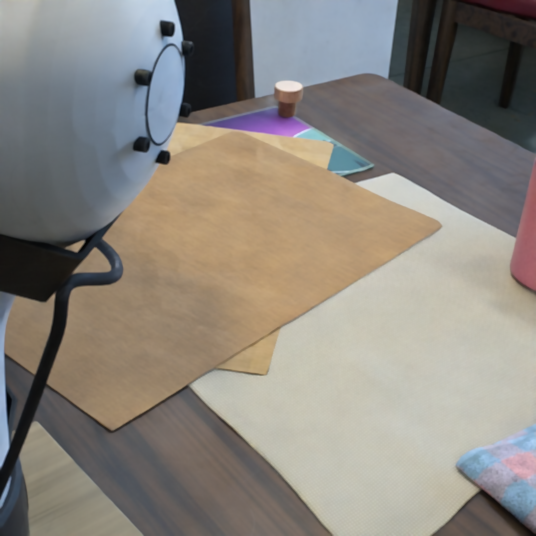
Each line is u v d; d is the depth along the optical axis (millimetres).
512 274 864
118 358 731
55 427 668
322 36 2068
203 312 785
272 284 824
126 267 832
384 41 2126
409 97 1181
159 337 753
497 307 820
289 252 867
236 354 744
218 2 1185
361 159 1030
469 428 692
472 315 808
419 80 2784
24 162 253
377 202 954
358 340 770
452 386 730
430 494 636
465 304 821
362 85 1204
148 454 652
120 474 636
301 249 873
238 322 776
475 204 968
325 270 848
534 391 730
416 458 662
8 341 740
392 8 2091
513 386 734
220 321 776
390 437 678
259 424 682
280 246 875
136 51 264
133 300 792
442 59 2709
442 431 688
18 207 264
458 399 718
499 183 1008
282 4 1999
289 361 743
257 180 972
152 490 626
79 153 260
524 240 833
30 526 583
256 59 2043
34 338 745
